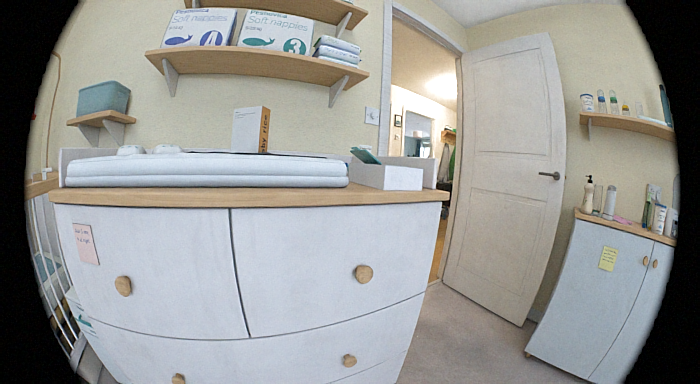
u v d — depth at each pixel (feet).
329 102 2.923
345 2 2.197
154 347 0.645
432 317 3.802
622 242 0.809
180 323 0.779
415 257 1.607
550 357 1.442
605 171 1.676
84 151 0.520
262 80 2.439
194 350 0.818
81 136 0.905
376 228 1.358
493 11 3.213
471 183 4.575
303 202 1.055
